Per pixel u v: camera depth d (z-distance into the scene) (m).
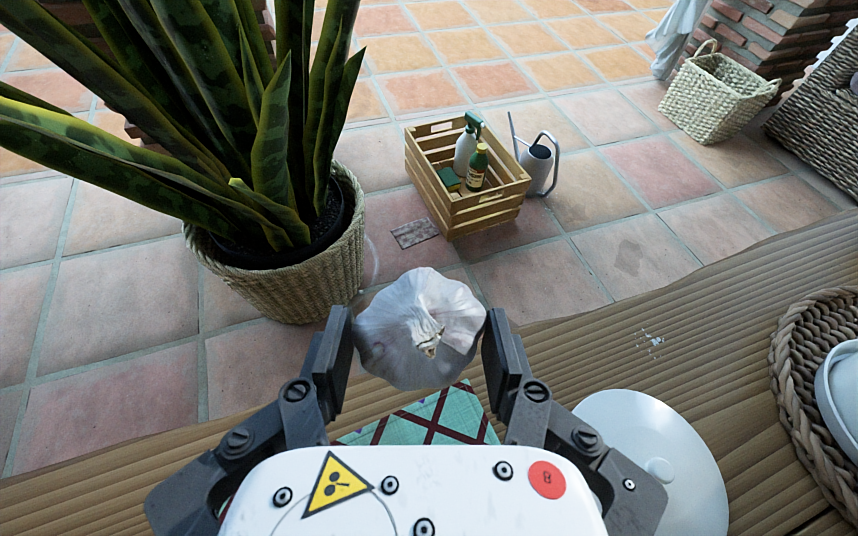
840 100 1.471
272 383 0.959
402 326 0.139
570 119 1.738
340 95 0.685
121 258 1.141
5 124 0.494
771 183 1.569
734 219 1.427
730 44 1.710
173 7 0.433
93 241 1.168
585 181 1.493
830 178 1.562
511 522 0.087
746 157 1.661
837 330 0.522
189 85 0.562
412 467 0.098
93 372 0.944
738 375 0.485
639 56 2.154
